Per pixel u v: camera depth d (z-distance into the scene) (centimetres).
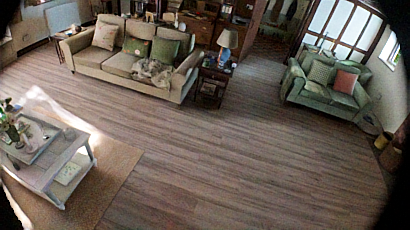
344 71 312.8
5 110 107.3
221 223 164.2
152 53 275.6
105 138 211.8
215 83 350.0
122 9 511.8
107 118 237.5
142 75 247.5
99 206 155.0
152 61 266.0
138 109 260.4
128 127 232.3
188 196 179.0
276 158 234.5
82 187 164.2
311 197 197.8
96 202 156.9
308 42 434.1
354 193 208.5
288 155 241.8
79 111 237.6
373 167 248.3
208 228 159.1
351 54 416.7
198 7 436.9
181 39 270.9
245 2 419.5
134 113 253.0
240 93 338.0
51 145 138.5
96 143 204.3
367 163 253.1
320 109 313.9
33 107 226.8
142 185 179.3
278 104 331.9
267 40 632.1
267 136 263.1
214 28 445.4
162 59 273.5
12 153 123.3
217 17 437.3
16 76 268.1
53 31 367.3
